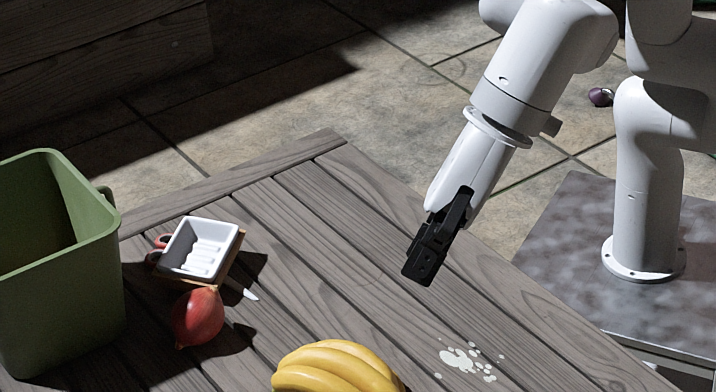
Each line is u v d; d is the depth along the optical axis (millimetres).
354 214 1994
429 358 1725
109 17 3602
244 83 3759
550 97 1244
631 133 1823
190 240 1908
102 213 1743
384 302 1822
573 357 1709
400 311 1804
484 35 3889
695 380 2228
